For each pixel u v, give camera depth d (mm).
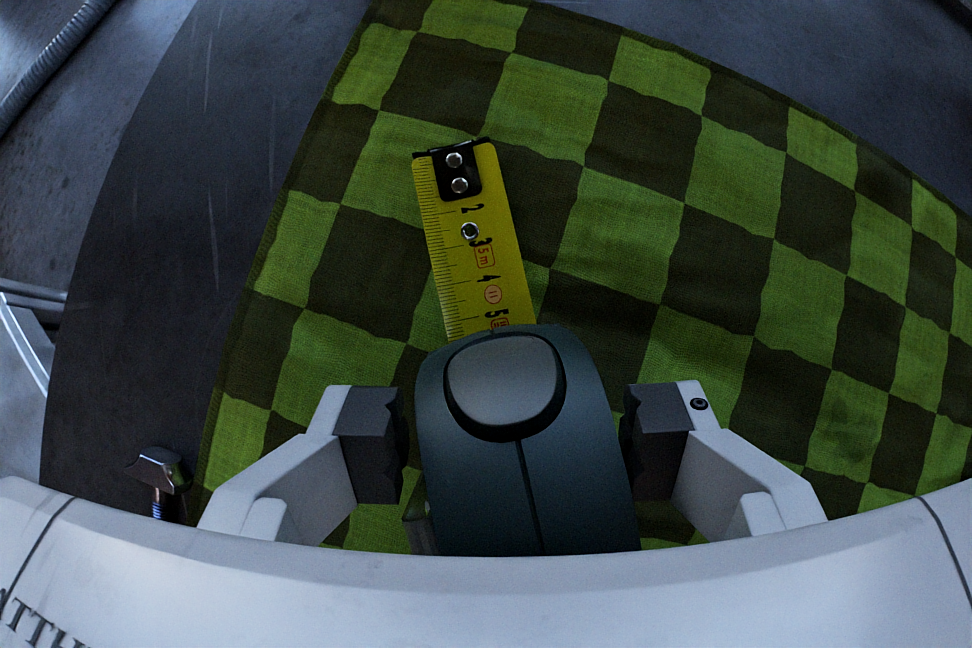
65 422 159
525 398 92
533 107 164
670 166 161
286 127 166
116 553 51
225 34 171
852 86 165
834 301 157
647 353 157
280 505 72
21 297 329
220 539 57
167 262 163
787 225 159
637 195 160
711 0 168
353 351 158
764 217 160
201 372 160
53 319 376
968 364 153
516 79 165
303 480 83
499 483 87
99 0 1142
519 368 98
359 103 165
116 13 1228
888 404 153
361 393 99
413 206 162
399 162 163
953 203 159
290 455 83
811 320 156
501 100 164
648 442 88
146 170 167
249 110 167
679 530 152
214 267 163
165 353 161
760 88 164
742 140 162
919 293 156
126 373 161
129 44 1209
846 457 152
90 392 160
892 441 152
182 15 1209
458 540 86
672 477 92
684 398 94
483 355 108
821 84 165
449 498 89
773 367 156
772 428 154
